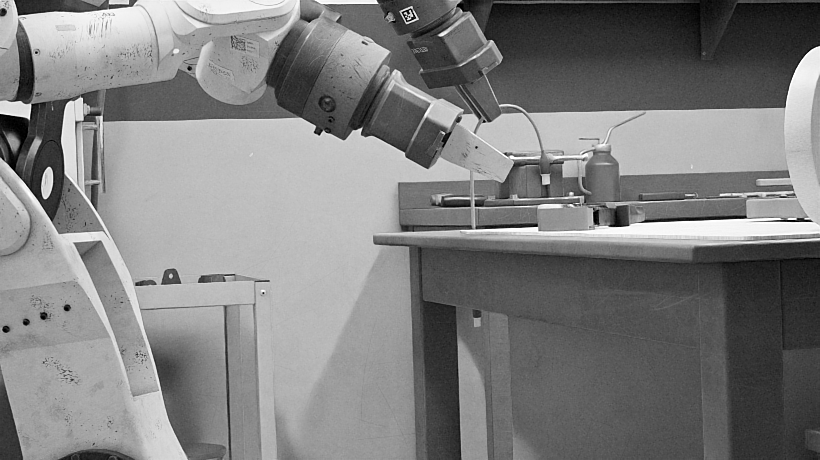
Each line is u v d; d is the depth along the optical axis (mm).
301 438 3565
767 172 3825
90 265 1584
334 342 3583
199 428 3507
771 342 1037
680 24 3794
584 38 3733
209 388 3513
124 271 1602
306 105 1405
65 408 1493
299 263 3563
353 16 3593
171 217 3491
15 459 3408
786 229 1144
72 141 2836
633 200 3739
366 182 3601
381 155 3610
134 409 1491
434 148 1369
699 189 3781
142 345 1579
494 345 3078
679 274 1097
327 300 3579
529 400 3700
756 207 1480
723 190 3797
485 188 3647
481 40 1826
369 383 3604
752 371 1033
